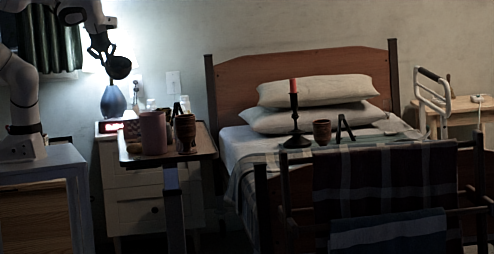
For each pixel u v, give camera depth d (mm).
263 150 5901
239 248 6453
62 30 6376
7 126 5176
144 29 6572
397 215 4232
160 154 5121
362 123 6223
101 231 6710
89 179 6670
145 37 6579
